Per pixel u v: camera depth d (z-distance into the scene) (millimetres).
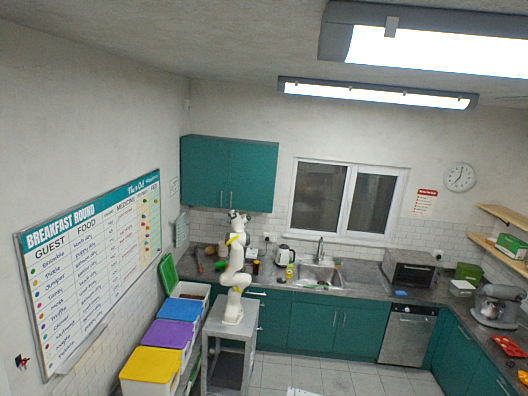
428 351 3003
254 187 2833
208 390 2549
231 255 2318
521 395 1919
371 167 3062
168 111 2425
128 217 1915
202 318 2637
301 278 3290
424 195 3091
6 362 1128
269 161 2747
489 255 3172
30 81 1106
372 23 538
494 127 2849
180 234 2823
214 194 2877
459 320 2609
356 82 1840
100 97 1528
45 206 1239
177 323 2254
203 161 2780
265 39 907
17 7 805
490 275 3128
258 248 3379
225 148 2731
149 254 2302
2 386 851
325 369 3051
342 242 3276
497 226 3108
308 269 3259
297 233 3352
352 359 3166
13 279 1121
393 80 1580
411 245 3272
